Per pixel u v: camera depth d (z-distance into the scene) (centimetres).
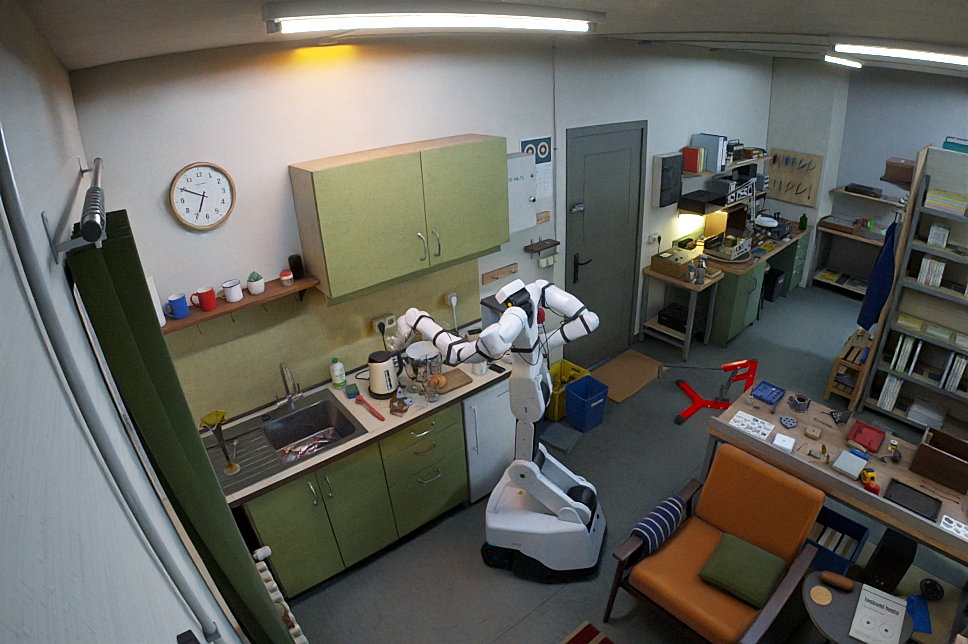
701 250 481.3
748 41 303.6
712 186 482.8
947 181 288.0
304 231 242.9
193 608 56.2
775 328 494.8
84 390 42.4
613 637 225.4
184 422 81.0
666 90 406.4
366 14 127.8
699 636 191.6
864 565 224.3
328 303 247.2
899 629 155.3
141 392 71.5
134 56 167.8
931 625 183.0
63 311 53.0
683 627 197.0
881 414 354.4
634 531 220.4
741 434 234.5
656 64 388.2
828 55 311.5
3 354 26.8
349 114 247.6
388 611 245.9
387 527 270.6
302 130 235.2
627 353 468.0
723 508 231.2
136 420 72.1
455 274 322.2
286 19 117.6
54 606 19.7
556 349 412.4
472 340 324.3
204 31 141.3
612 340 462.1
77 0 68.6
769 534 212.4
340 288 239.6
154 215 203.3
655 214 447.3
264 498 215.4
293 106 228.5
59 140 92.4
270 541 223.8
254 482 213.3
